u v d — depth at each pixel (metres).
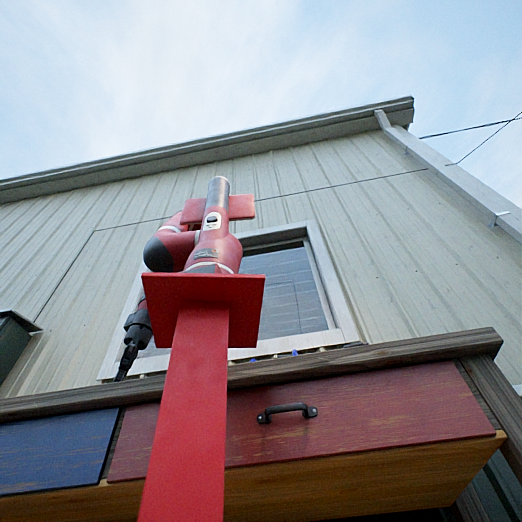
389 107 3.423
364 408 0.667
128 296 1.991
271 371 0.740
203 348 0.533
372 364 0.724
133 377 1.534
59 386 1.552
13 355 1.720
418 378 0.695
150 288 0.590
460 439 0.596
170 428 0.428
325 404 0.688
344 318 1.551
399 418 0.639
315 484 0.713
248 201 1.065
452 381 0.677
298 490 0.736
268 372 0.739
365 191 2.485
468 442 0.596
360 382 0.712
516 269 1.611
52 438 0.743
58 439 0.738
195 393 0.469
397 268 1.782
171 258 0.894
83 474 0.667
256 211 2.580
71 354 1.726
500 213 1.833
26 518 0.769
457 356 0.721
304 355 0.757
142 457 0.672
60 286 2.254
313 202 2.491
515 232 1.713
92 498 0.695
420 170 2.557
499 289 1.543
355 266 1.858
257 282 0.594
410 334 1.439
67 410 0.789
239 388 0.763
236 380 0.741
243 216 0.993
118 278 2.201
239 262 0.792
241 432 0.675
